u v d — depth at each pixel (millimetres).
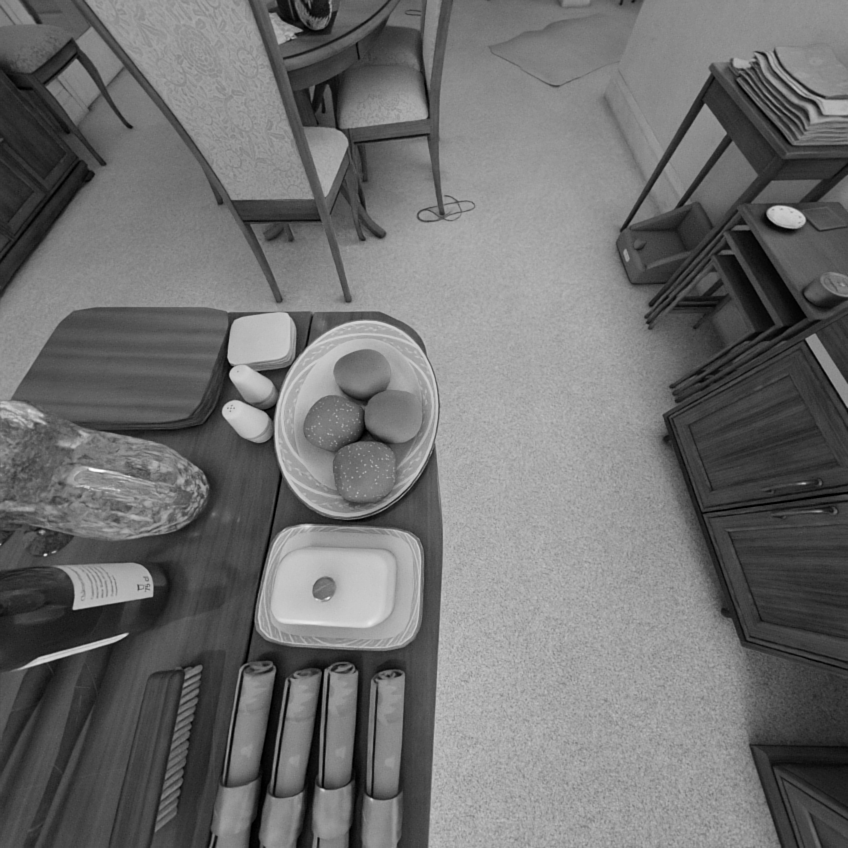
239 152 977
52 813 285
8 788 293
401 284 1556
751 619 812
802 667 900
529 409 1257
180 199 1889
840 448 635
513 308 1475
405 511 388
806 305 810
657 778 814
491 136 2090
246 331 478
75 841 277
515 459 1174
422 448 398
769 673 896
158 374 443
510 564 1028
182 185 1948
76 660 332
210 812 283
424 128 1400
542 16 2907
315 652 330
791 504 720
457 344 1398
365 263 1624
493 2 3082
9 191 1607
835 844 653
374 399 395
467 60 2568
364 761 295
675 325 1411
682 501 1097
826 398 657
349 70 1432
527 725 863
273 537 378
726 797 796
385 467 355
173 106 865
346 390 415
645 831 776
